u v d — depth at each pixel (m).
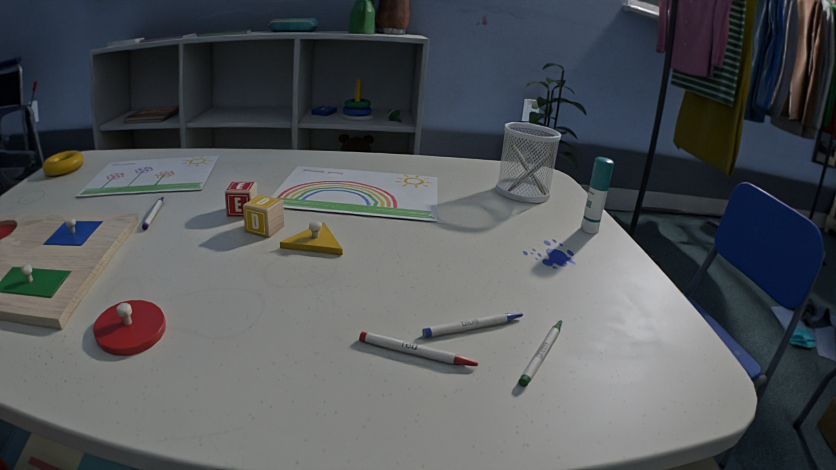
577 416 0.294
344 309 0.391
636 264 0.510
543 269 0.484
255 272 0.427
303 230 0.517
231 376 0.300
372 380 0.317
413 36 1.581
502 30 1.778
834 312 1.368
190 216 0.521
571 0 1.730
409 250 0.497
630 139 2.022
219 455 0.235
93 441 0.217
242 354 0.323
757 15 1.386
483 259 0.493
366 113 1.665
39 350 0.269
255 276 0.421
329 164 0.732
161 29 1.627
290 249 0.475
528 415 0.295
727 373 0.332
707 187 2.166
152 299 0.364
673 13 1.446
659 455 0.258
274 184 0.636
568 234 0.570
